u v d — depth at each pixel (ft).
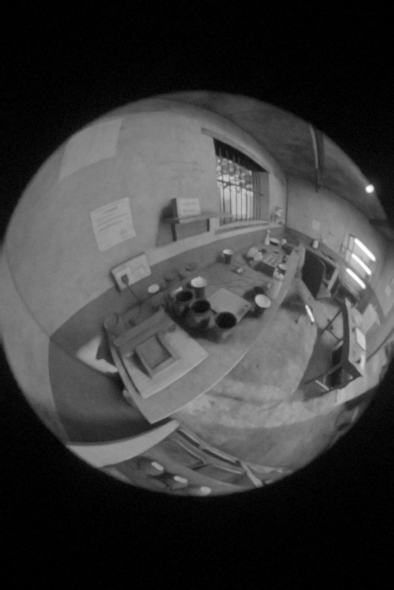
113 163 0.540
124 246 1.615
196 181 1.688
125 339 1.291
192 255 2.723
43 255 0.448
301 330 4.195
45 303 0.675
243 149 1.396
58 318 0.987
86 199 0.683
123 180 0.913
